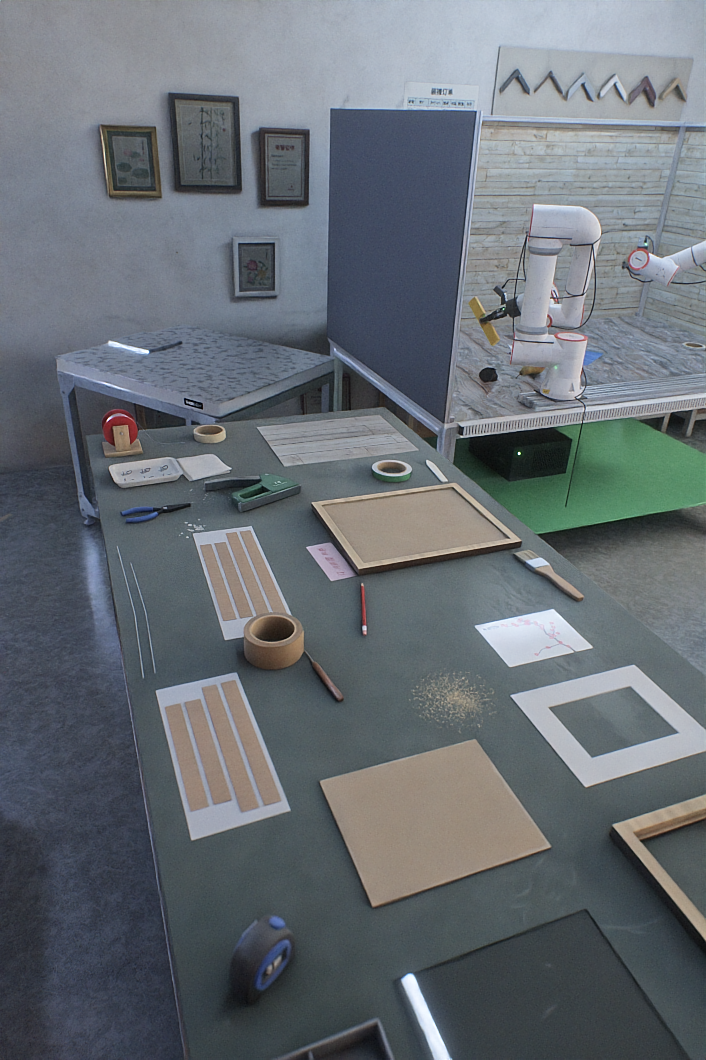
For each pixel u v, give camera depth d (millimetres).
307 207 3817
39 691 2451
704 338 3715
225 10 3309
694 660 2719
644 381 2955
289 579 1521
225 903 894
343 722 1166
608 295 3995
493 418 2617
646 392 2843
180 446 2109
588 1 3850
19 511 3530
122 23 3201
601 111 4135
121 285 3674
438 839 980
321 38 3491
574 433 4042
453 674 1277
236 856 950
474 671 1286
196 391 2743
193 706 1183
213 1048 759
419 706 1204
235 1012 789
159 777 1058
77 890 1838
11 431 3812
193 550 1609
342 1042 752
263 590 1481
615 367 3218
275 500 1820
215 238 3727
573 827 1009
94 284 3628
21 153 3284
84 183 3419
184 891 906
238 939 856
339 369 3547
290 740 1128
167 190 3552
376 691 1232
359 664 1291
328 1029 777
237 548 1620
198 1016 784
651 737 1163
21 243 3441
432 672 1279
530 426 2659
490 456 3579
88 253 3557
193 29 3299
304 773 1073
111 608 2870
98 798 2081
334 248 3242
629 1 3926
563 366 2662
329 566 1570
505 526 1714
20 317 3581
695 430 4816
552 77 3934
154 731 1135
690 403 2898
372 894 908
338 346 3395
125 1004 1612
